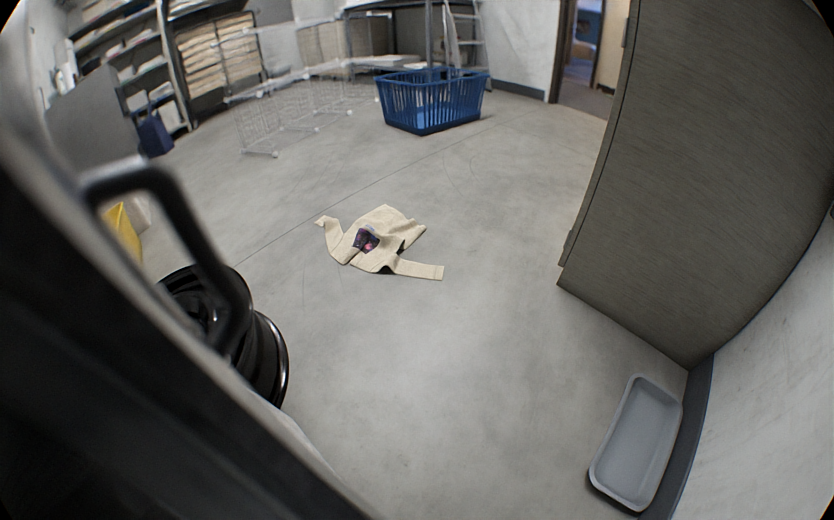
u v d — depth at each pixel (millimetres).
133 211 967
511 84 2281
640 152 411
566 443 467
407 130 1546
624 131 413
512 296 735
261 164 1393
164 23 1567
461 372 599
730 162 272
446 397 561
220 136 1947
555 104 2135
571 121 1801
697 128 297
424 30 2485
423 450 486
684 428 388
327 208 1043
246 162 1443
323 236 930
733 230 317
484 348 637
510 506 395
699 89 256
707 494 194
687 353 505
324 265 837
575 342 628
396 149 1384
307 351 641
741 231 303
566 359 599
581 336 637
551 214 981
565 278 718
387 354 636
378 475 452
